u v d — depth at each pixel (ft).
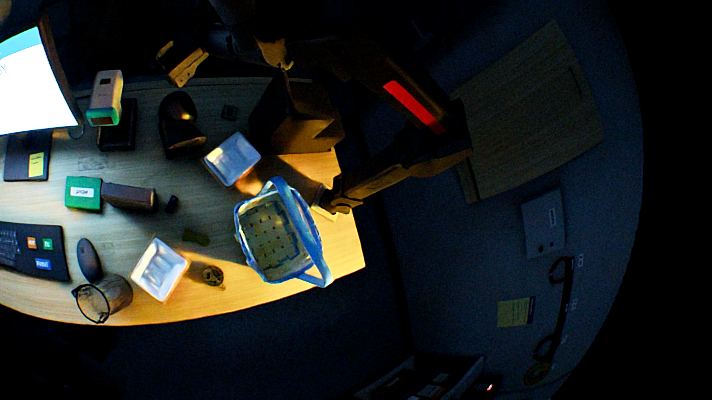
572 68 1.665
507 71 2.910
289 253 2.044
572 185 2.046
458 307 4.135
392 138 5.829
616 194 0.888
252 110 2.379
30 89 0.762
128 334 3.172
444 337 4.315
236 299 1.761
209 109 2.204
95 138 1.671
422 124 0.988
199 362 3.547
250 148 2.077
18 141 1.192
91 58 3.870
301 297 4.898
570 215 2.039
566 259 1.889
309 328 4.696
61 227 1.292
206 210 1.915
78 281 1.236
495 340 2.991
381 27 0.741
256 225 2.026
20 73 0.613
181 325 3.743
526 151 2.800
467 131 1.008
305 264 1.791
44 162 1.334
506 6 2.656
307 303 4.896
